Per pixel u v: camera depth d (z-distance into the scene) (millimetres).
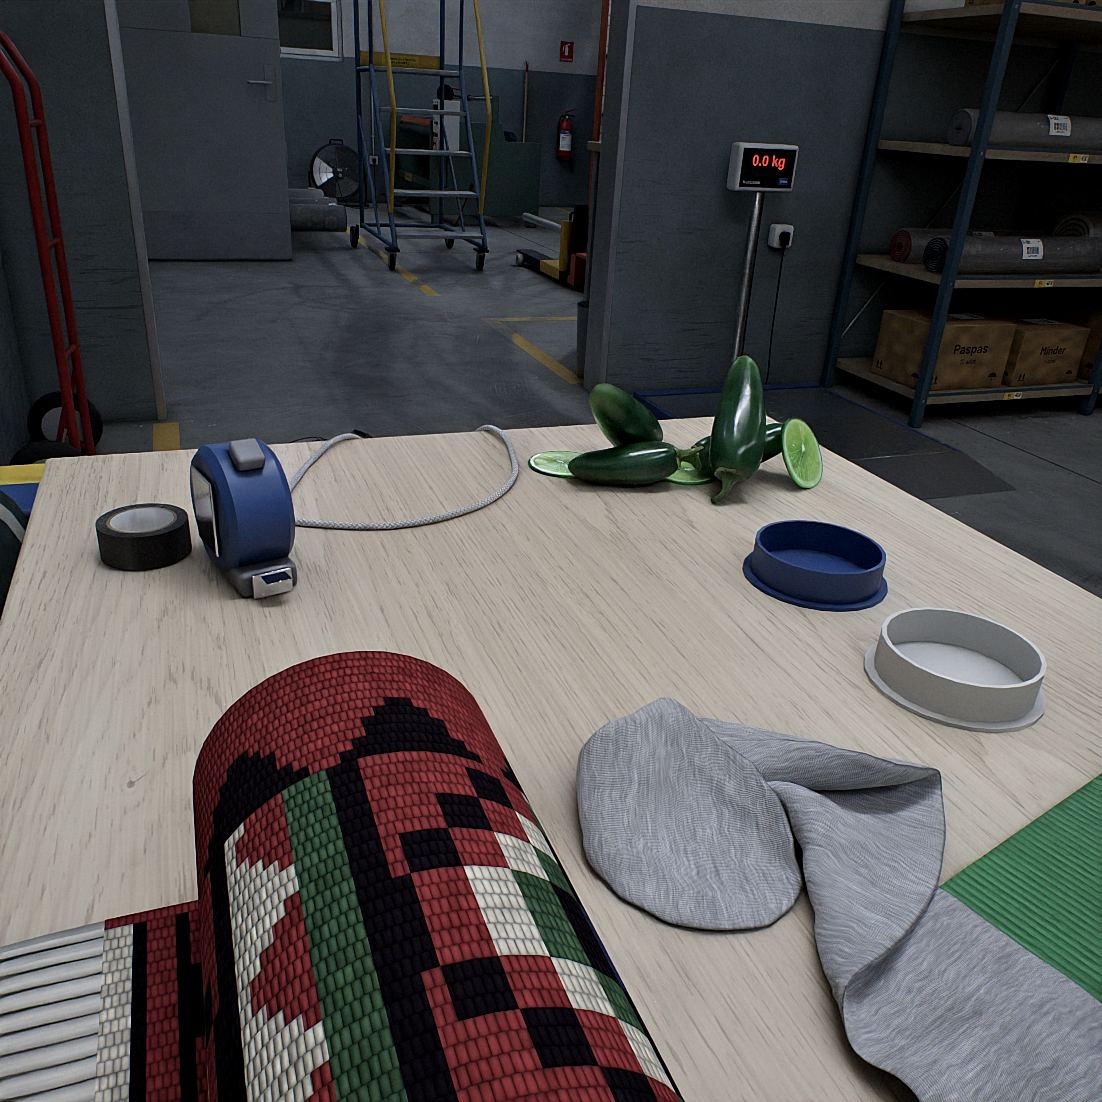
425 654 435
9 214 2786
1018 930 298
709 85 3355
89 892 297
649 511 605
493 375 3936
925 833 339
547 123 10195
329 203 6719
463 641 447
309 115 9359
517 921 191
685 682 426
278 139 5923
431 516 579
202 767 262
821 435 3289
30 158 2136
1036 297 4301
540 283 6023
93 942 275
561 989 178
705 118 3401
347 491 608
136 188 2869
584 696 411
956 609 505
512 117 10042
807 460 662
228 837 226
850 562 547
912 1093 251
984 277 3395
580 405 3611
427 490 617
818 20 3394
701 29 3262
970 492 2968
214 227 6007
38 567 491
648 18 3185
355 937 183
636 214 3464
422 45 9446
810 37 3410
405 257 6686
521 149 8370
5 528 599
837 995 267
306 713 248
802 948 293
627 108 3286
